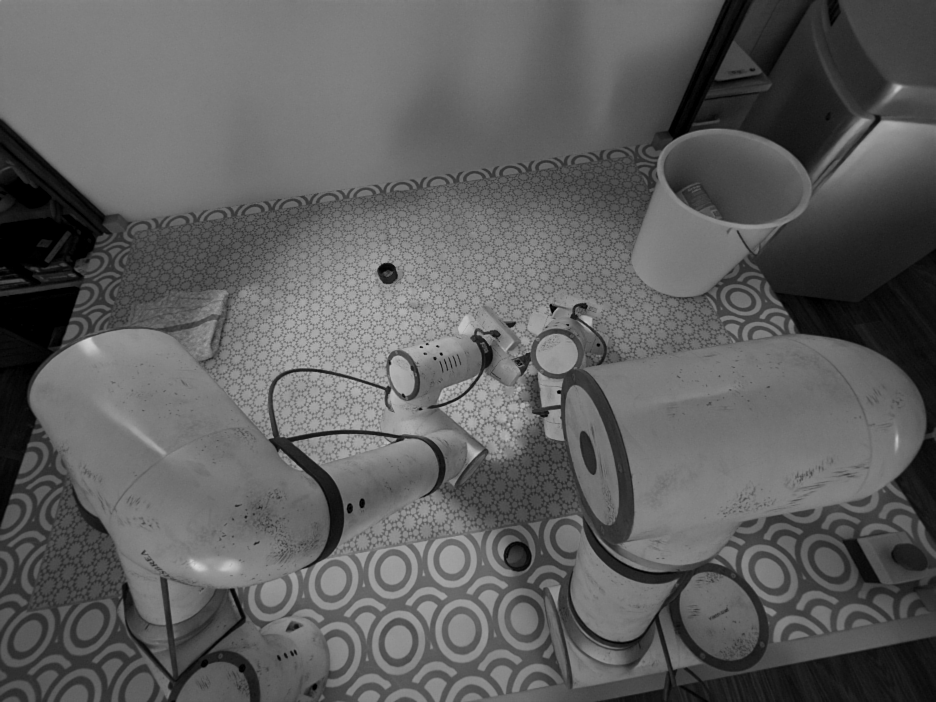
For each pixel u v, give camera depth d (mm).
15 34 782
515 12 880
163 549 262
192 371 342
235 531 273
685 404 233
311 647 654
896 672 1318
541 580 720
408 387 604
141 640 508
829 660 1340
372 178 1186
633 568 325
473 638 686
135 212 1161
